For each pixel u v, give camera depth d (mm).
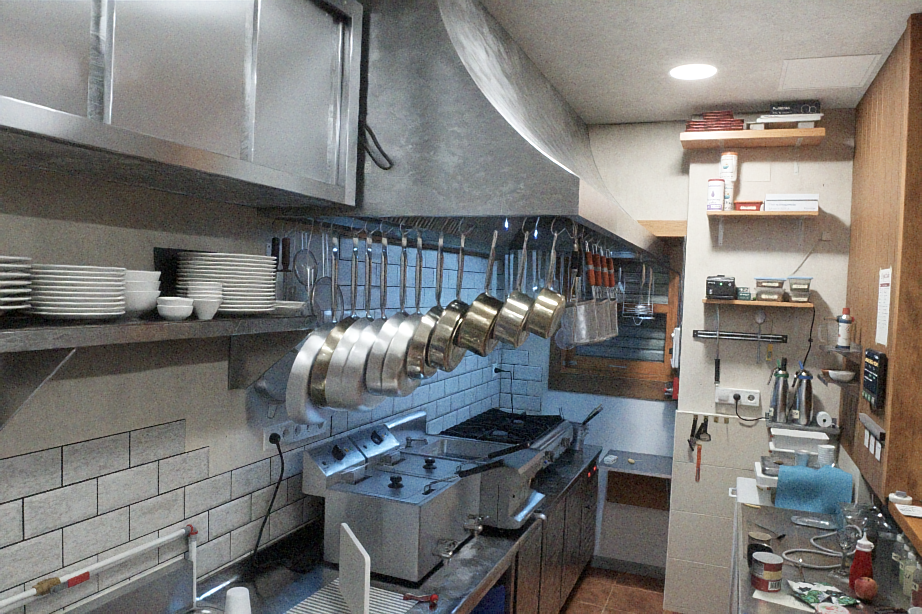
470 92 1922
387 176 2031
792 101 3404
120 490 1755
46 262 1537
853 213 3386
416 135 1991
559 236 4186
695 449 3754
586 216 1910
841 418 3416
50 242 1544
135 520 1805
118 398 1746
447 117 1951
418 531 2178
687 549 3780
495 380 4563
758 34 2550
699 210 3757
